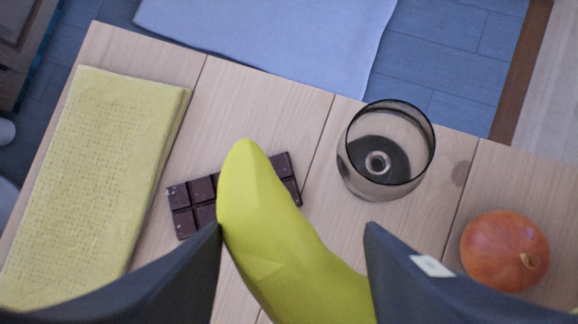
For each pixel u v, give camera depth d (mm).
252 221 139
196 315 116
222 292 477
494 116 1341
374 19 1418
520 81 1345
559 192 447
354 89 1391
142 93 513
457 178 462
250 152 147
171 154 509
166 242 494
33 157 1529
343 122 488
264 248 137
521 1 1384
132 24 1558
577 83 1327
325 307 133
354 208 472
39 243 503
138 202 493
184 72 523
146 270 96
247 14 1491
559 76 1338
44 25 1508
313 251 139
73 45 1577
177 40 1510
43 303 490
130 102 514
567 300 431
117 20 1568
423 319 89
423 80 1387
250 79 510
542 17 1367
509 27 1377
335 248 468
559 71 1340
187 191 491
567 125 1313
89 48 545
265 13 1482
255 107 504
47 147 532
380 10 1419
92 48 545
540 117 1326
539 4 1374
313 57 1435
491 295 80
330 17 1449
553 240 440
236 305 473
